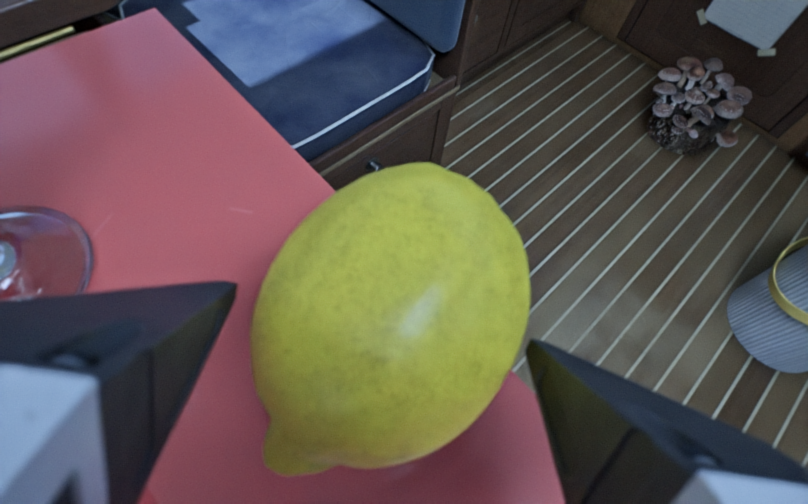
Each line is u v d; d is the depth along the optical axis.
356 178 0.853
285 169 0.252
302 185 0.248
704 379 1.013
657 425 0.088
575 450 0.099
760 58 1.310
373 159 0.846
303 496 0.176
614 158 1.322
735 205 1.276
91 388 0.054
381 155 0.861
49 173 0.237
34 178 0.234
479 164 1.263
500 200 1.207
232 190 0.242
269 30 0.801
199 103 0.270
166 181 0.241
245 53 0.766
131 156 0.247
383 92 0.758
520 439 0.193
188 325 0.085
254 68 0.751
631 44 1.553
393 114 0.787
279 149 0.259
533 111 1.388
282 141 0.262
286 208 0.240
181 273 0.216
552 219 1.192
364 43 0.808
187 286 0.106
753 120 1.415
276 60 0.765
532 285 1.090
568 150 1.321
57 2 0.357
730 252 1.194
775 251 1.209
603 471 0.088
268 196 0.242
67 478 0.053
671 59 1.487
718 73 1.410
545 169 1.276
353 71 0.769
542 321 1.046
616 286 1.110
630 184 1.278
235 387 0.193
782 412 0.992
